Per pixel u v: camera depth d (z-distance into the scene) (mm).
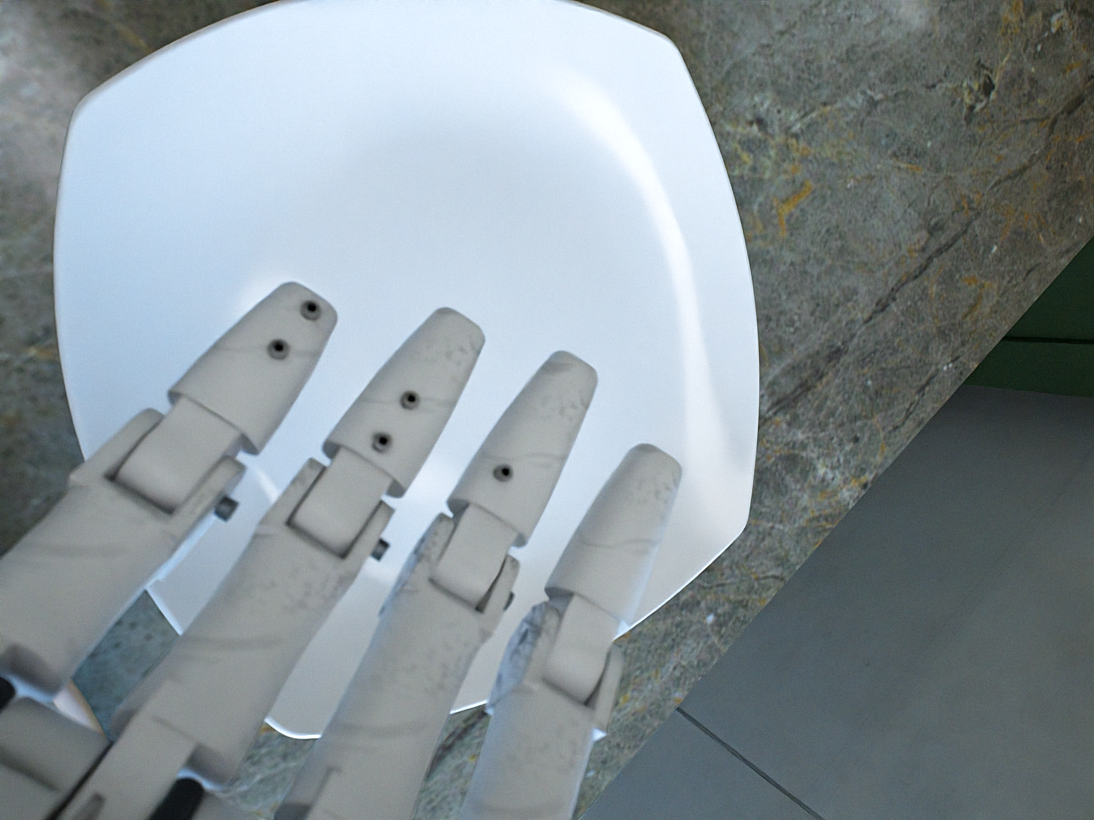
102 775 72
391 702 90
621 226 261
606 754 297
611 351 265
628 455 127
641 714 303
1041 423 824
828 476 334
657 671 304
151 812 72
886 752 636
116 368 190
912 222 337
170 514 94
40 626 76
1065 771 555
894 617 734
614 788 756
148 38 197
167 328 198
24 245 191
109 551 84
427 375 114
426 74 220
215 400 98
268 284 211
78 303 181
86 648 81
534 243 245
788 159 300
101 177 179
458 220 233
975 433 866
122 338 190
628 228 262
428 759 90
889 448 350
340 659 227
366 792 82
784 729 704
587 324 258
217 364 100
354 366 224
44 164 191
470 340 119
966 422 887
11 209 189
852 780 633
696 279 272
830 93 306
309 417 220
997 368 726
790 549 329
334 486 104
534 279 247
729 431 282
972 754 598
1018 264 375
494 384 245
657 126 252
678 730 768
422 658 96
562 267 251
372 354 225
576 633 111
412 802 86
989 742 598
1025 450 807
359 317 222
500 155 237
